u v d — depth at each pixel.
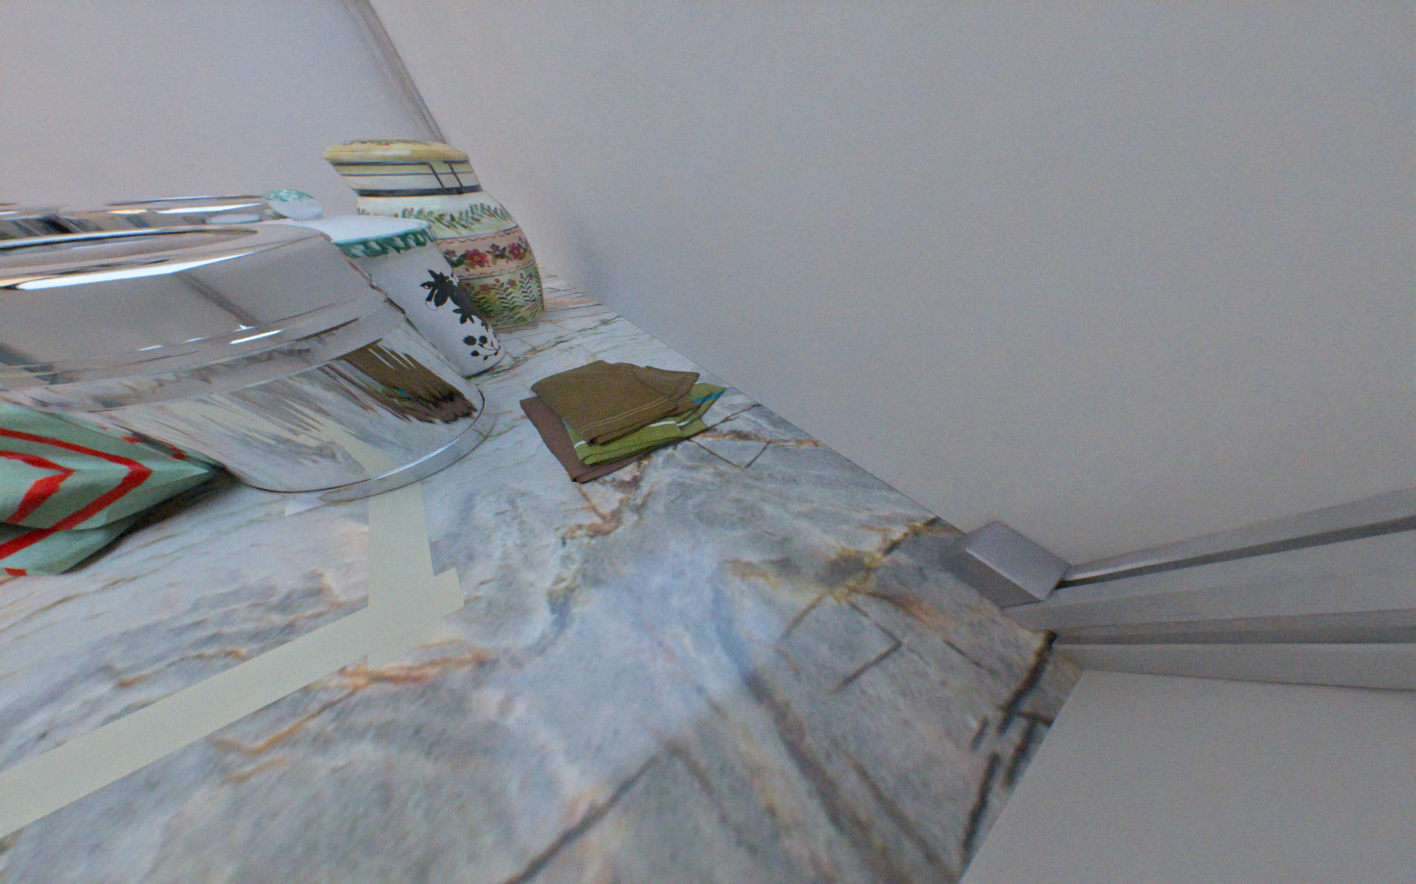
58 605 0.192
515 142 0.466
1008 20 0.099
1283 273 0.088
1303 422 0.098
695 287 0.313
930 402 0.189
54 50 0.562
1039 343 0.136
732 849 0.123
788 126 0.165
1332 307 0.085
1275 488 0.109
